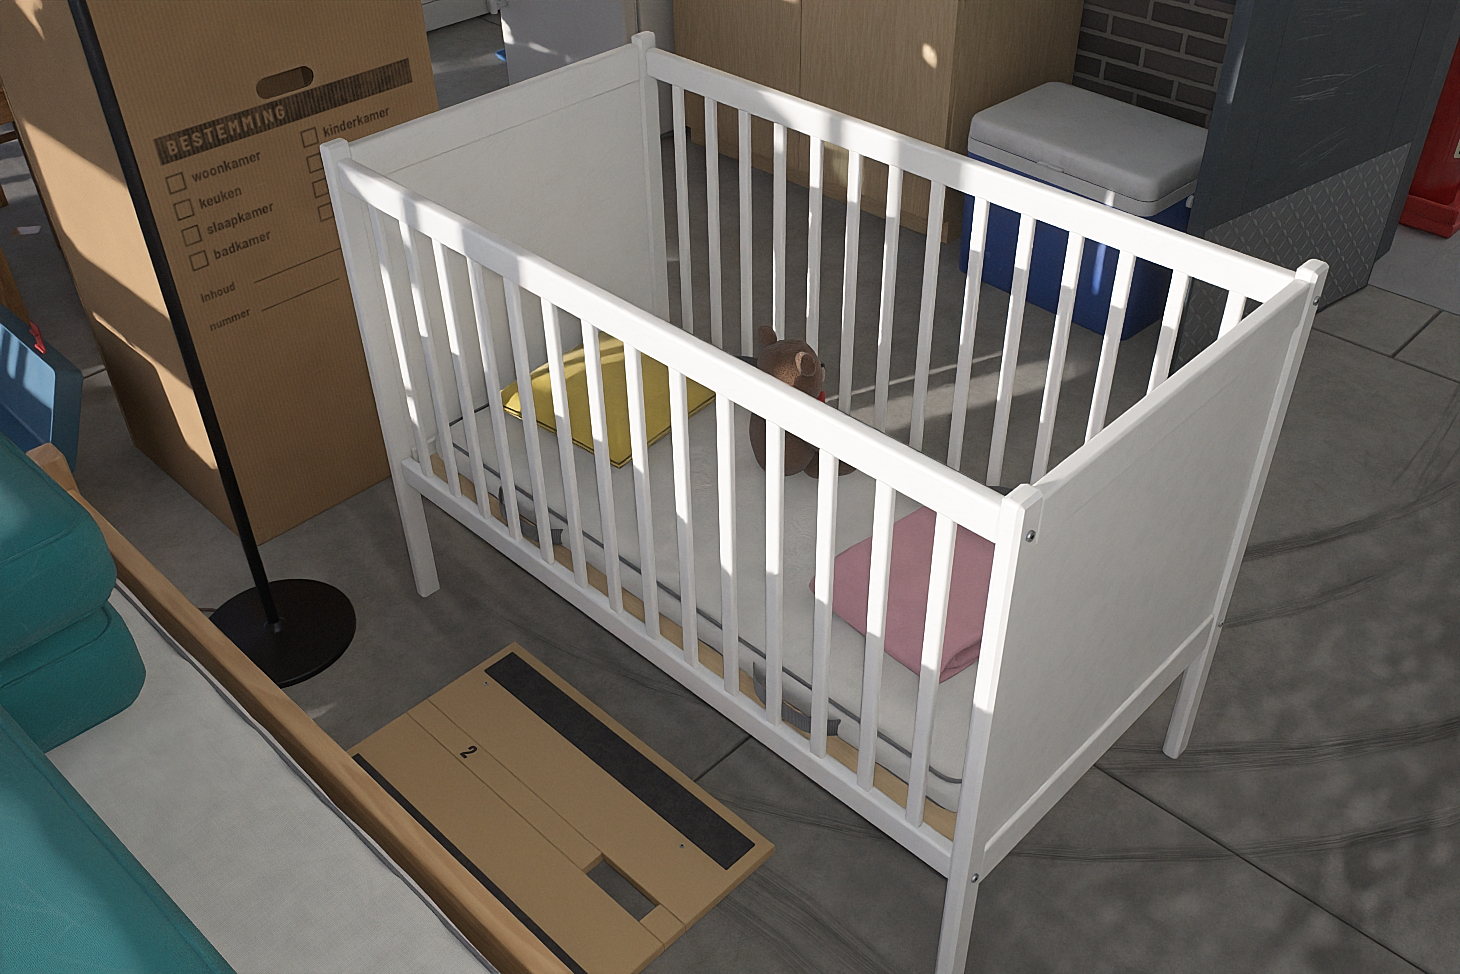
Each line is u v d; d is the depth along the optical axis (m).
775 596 1.647
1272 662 2.324
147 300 2.351
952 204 3.492
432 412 2.304
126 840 1.479
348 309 2.517
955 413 2.163
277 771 1.557
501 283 2.292
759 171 3.938
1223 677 2.297
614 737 2.047
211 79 2.133
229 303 2.329
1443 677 2.291
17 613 1.429
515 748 2.037
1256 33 2.508
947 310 3.289
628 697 2.278
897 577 1.869
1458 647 2.348
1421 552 2.550
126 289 2.409
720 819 1.921
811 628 1.863
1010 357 2.024
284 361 2.462
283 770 1.564
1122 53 3.559
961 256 3.417
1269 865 1.992
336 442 2.634
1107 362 1.898
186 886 1.426
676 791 1.963
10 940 1.025
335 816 1.507
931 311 2.101
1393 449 2.812
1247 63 2.540
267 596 2.336
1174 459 1.532
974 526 1.322
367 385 2.628
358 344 2.569
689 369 1.547
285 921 1.393
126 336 2.540
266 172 2.272
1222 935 1.900
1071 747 1.725
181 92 2.107
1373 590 2.467
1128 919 1.922
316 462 2.618
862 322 3.248
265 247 2.333
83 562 1.464
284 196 2.317
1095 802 2.089
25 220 3.743
